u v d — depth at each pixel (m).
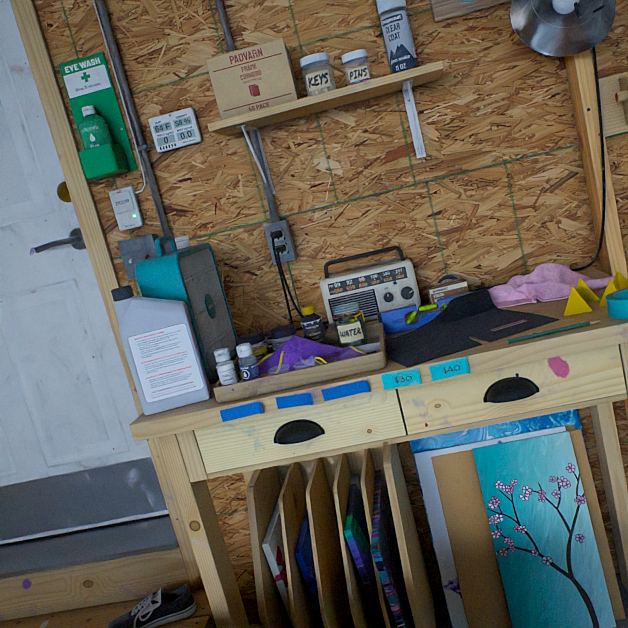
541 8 1.526
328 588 1.615
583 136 1.652
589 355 1.243
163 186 1.832
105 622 2.004
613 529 1.845
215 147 1.797
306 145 1.772
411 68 1.585
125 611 2.037
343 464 1.799
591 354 1.242
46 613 2.132
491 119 1.713
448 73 1.701
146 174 1.804
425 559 1.980
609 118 1.667
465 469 1.831
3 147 1.968
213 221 1.838
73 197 1.845
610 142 1.696
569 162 1.715
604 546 1.768
